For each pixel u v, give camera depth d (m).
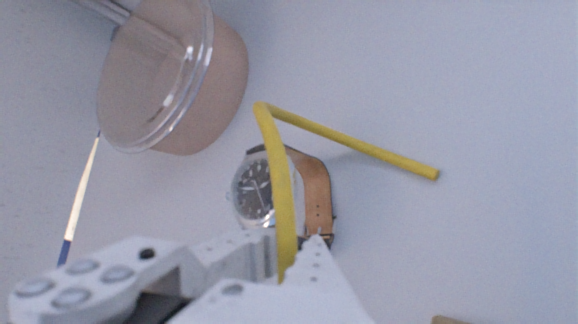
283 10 0.328
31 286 0.069
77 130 0.449
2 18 0.389
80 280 0.074
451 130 0.220
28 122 0.409
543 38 0.204
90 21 0.465
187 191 0.343
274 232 0.141
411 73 0.244
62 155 0.442
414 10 0.254
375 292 0.223
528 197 0.190
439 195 0.215
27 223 0.421
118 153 0.429
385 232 0.228
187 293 0.094
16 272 0.415
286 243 0.128
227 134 0.331
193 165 0.347
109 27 0.485
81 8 0.441
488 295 0.190
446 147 0.220
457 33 0.233
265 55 0.328
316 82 0.288
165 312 0.076
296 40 0.310
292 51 0.310
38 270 0.432
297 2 0.321
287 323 0.065
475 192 0.205
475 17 0.228
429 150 0.225
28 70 0.406
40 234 0.433
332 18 0.294
